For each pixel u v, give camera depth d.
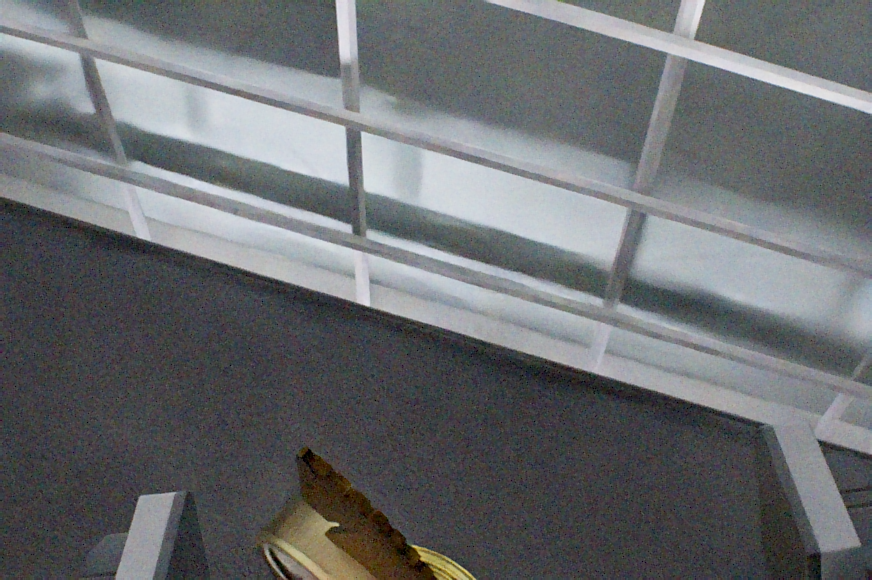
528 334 0.764
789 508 0.212
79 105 0.803
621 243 0.608
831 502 0.210
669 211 0.563
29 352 0.502
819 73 0.589
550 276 0.816
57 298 0.509
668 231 0.735
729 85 0.615
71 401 0.497
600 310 0.658
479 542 0.483
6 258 0.514
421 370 0.503
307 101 0.577
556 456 0.493
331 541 0.384
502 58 0.649
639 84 0.635
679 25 0.473
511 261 0.814
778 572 0.227
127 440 0.493
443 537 0.483
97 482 0.488
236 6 0.674
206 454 0.492
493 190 0.752
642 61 0.620
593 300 0.825
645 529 0.485
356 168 0.618
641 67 0.624
